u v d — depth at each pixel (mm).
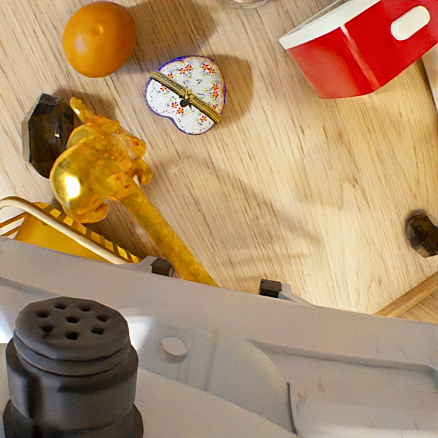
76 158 141
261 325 112
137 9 251
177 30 262
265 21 275
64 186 141
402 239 356
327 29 209
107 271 132
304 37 232
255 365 76
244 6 263
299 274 335
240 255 317
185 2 257
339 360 101
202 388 78
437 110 316
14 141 253
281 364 96
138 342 77
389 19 208
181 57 252
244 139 294
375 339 113
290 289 175
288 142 303
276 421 77
